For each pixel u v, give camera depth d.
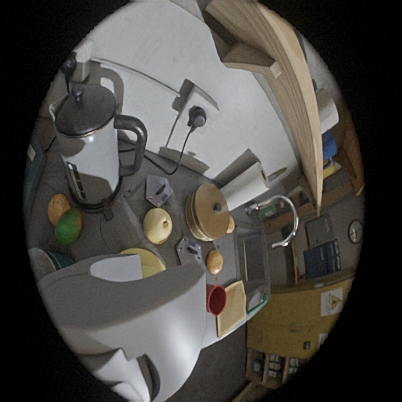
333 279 0.696
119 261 0.095
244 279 0.725
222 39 0.151
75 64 0.101
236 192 0.485
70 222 0.159
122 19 0.090
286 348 0.789
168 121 0.329
